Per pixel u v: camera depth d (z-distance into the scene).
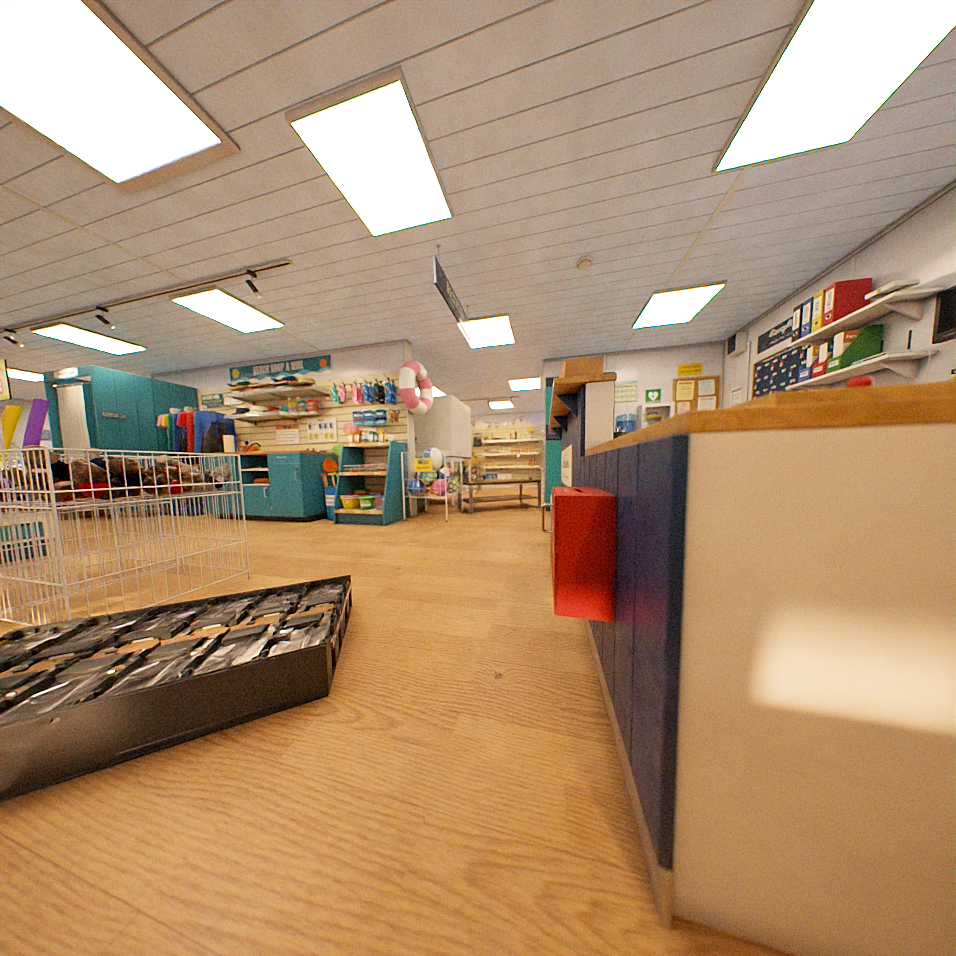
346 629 1.006
